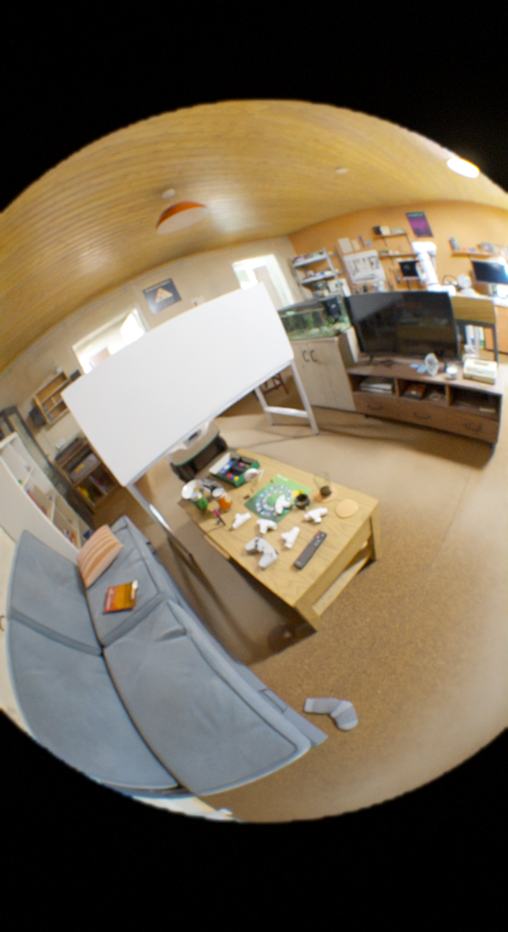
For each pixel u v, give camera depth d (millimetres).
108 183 493
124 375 1244
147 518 2373
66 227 671
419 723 464
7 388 2026
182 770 317
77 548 1714
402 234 2504
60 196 320
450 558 1044
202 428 2532
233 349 1623
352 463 1906
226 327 1548
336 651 958
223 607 1379
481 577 863
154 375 1355
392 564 1196
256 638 1158
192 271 3219
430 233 2128
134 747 384
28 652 467
